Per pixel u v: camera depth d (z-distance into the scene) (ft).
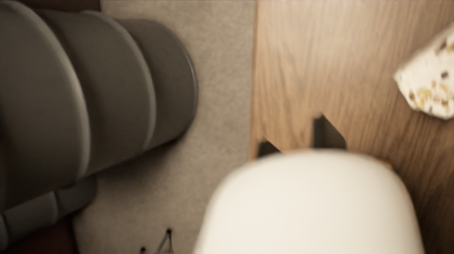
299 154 0.266
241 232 0.236
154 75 3.260
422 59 0.517
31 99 2.112
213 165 4.292
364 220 0.201
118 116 2.851
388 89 0.706
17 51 2.107
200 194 4.631
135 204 5.660
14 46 2.107
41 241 6.531
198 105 4.078
